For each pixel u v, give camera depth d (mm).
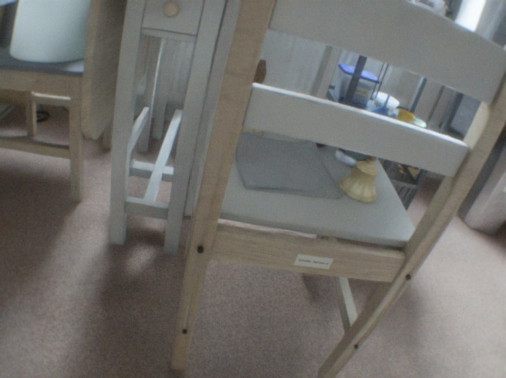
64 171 1250
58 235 1008
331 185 695
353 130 462
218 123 443
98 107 812
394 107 1363
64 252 965
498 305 1221
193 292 621
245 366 839
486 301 1227
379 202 699
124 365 756
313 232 596
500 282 1347
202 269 588
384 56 404
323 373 832
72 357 728
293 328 966
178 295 964
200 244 556
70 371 698
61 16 849
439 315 1119
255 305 1002
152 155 1473
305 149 789
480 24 1476
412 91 1705
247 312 976
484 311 1178
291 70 1549
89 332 796
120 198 951
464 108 1564
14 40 877
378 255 597
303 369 866
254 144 751
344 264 604
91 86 720
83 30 919
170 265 1042
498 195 1512
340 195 683
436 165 496
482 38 384
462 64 406
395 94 1716
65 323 792
